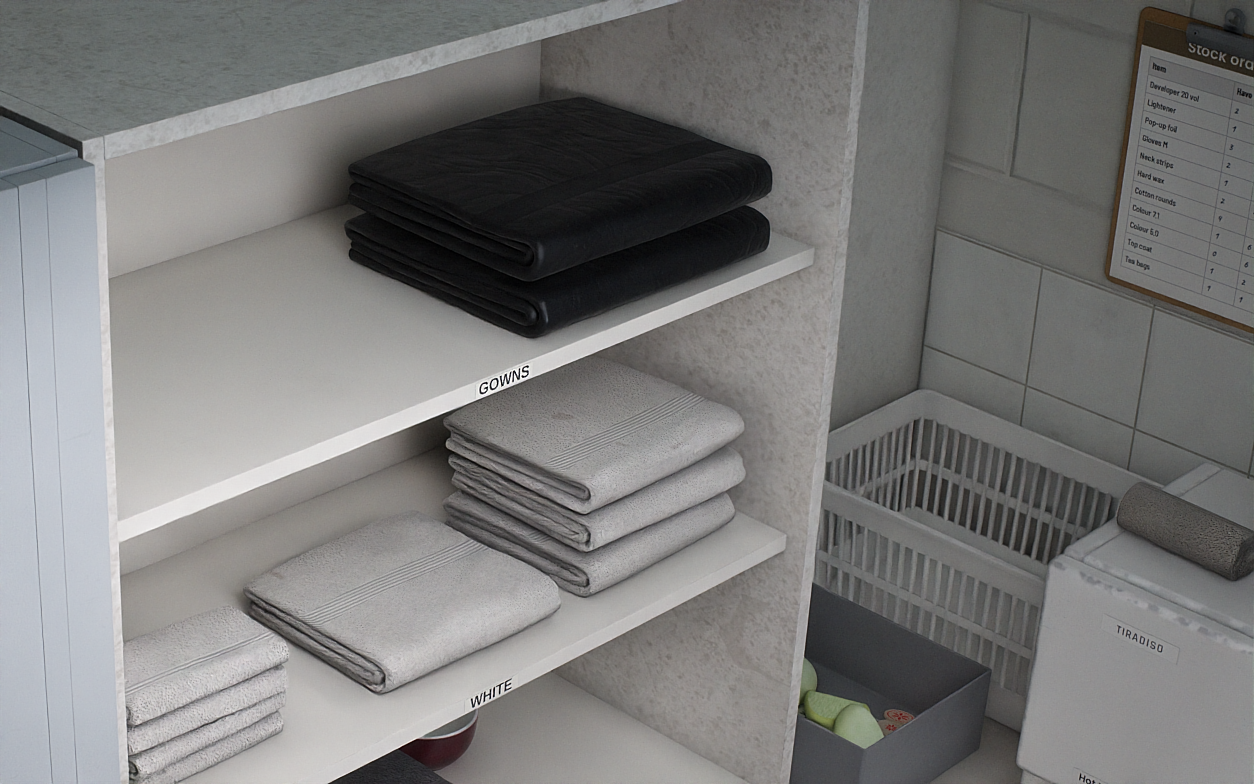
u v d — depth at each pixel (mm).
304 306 1900
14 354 1406
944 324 2820
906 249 2767
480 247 1868
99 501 1489
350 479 2224
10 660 1480
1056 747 2287
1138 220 2569
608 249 1866
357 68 1564
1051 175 2652
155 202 1955
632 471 2015
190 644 1799
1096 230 2626
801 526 2128
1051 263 2684
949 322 2813
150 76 1541
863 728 2421
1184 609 2152
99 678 1538
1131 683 2198
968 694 2431
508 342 1844
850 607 2579
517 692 2410
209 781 1786
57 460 1455
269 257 1990
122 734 1612
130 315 1880
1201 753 2156
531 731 2346
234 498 2128
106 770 1569
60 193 1391
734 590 2215
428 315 1888
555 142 1995
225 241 2022
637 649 2339
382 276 1957
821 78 1974
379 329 1862
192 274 1956
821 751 2363
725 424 2094
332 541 2049
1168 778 2192
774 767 2237
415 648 1898
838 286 2032
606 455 2026
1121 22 2528
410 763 2162
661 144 2000
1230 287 2502
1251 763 2115
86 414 1459
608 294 1869
